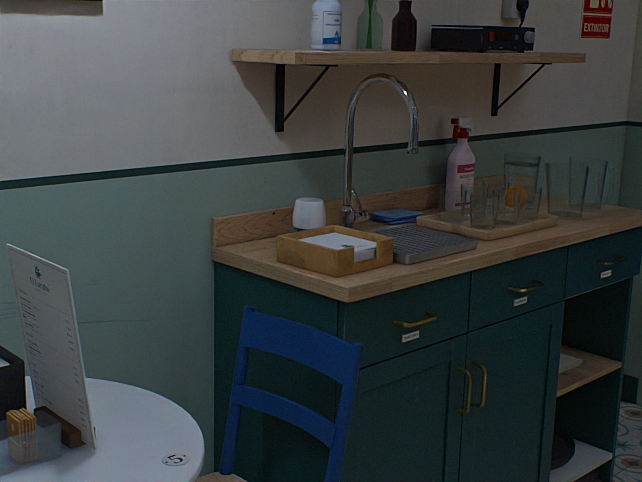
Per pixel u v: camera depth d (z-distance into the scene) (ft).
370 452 6.629
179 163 6.725
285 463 6.801
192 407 7.230
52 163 6.013
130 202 6.488
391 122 8.289
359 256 6.420
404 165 8.524
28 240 5.991
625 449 10.475
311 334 6.045
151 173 6.569
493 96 9.276
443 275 6.723
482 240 7.506
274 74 7.215
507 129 9.590
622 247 8.767
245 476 7.190
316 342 6.005
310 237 6.782
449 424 7.238
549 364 8.183
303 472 6.662
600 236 8.292
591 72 10.565
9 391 4.735
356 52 6.795
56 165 6.036
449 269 6.762
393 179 8.449
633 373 11.749
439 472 7.299
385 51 7.309
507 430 7.919
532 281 7.728
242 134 7.095
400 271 6.450
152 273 6.730
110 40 6.152
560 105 10.228
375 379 6.486
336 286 6.094
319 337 5.986
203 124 6.816
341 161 7.922
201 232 6.982
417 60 7.291
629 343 11.732
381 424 6.662
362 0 7.755
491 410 7.681
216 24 6.738
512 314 7.604
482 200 9.351
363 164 8.126
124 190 6.436
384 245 6.546
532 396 8.117
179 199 6.783
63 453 4.642
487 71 9.166
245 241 7.226
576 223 8.304
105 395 5.384
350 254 6.289
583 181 10.880
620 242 8.720
